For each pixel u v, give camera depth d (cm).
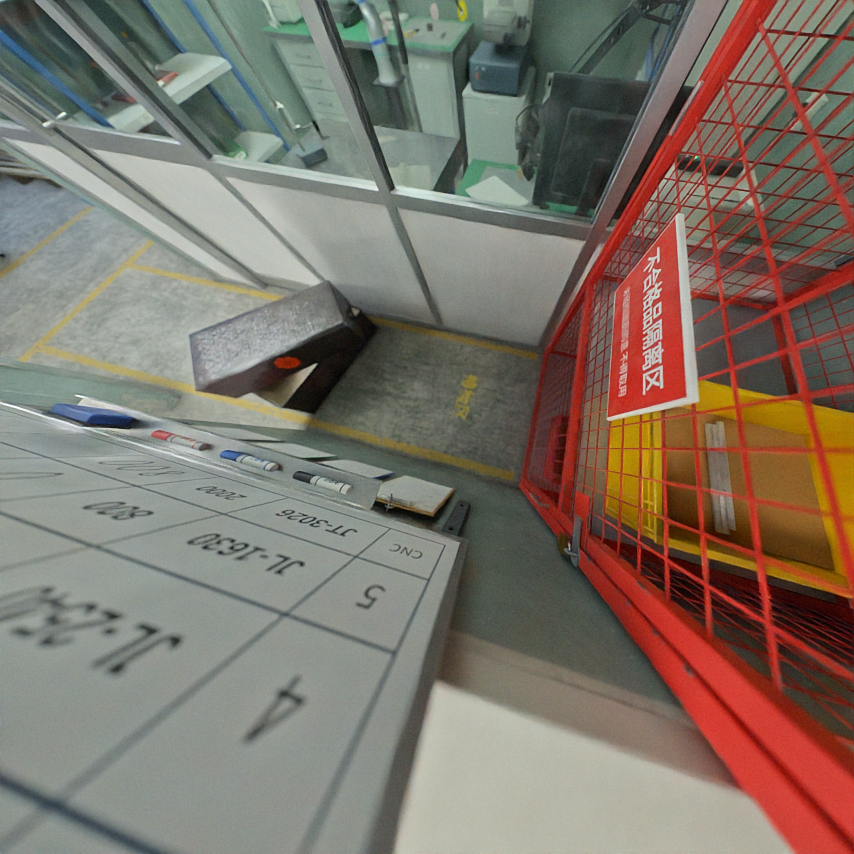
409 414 146.0
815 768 12.4
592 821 15.5
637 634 25.6
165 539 21.0
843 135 76.2
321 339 119.5
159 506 25.6
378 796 9.9
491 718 17.2
